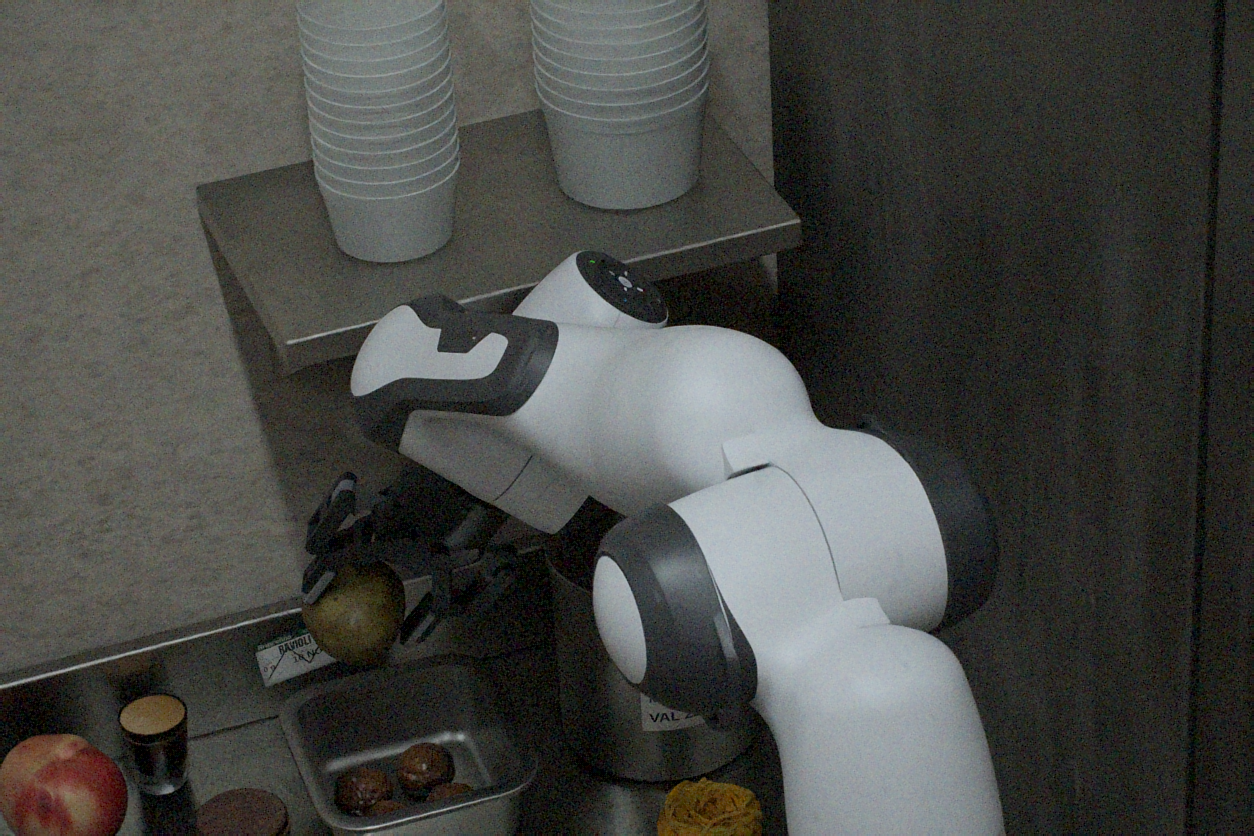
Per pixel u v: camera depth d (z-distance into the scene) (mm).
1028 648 2328
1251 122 1860
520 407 2031
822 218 2510
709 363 1897
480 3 2490
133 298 2508
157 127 2449
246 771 2643
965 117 2219
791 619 1819
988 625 2387
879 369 2472
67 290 2486
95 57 2407
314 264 2378
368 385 2191
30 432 2532
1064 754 2311
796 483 1853
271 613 2653
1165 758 2156
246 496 2622
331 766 2635
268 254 2392
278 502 2635
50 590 2602
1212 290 1964
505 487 2207
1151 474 2078
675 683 1823
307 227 2420
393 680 2623
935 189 2295
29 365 2505
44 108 2412
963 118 2223
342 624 2435
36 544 2579
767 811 2570
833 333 2544
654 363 1922
